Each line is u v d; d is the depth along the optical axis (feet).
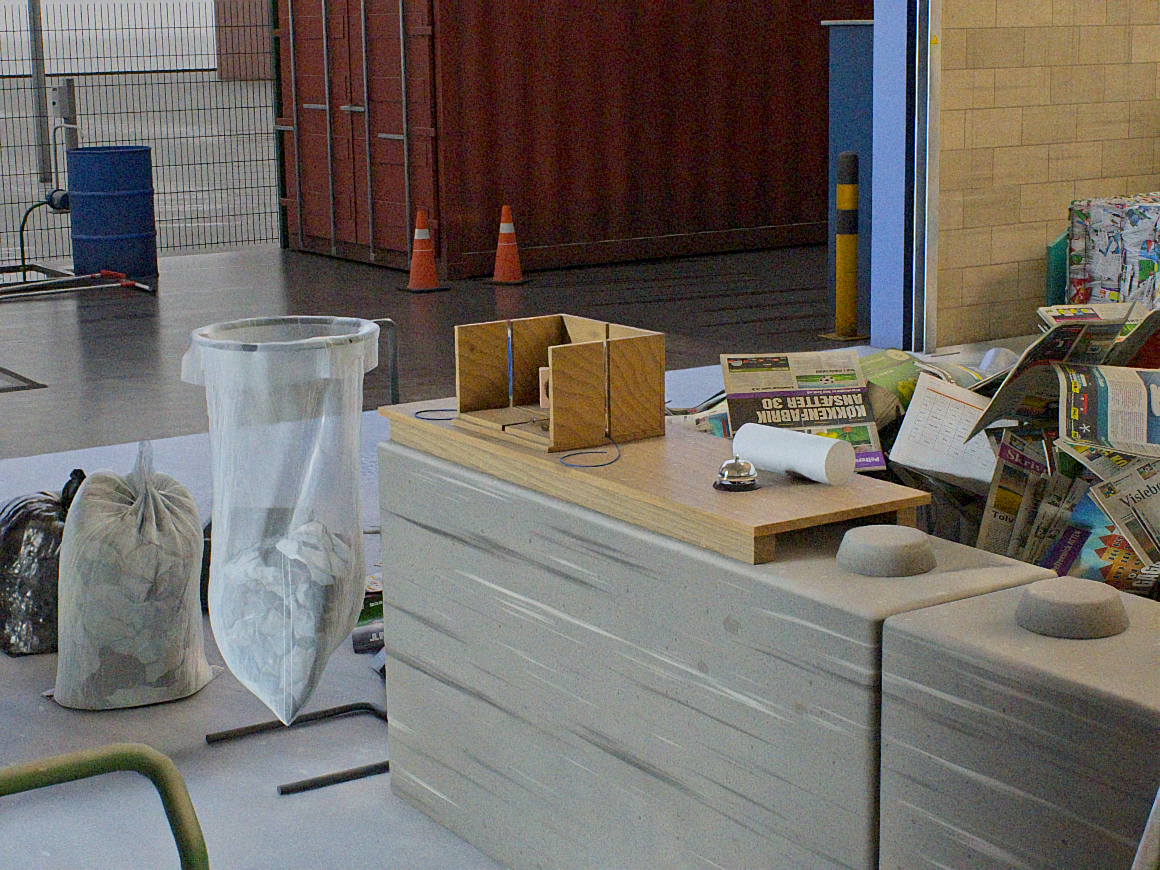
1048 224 34.591
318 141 47.638
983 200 33.669
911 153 32.618
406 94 43.599
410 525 13.724
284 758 15.313
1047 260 33.654
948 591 10.079
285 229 50.501
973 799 9.294
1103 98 34.840
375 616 18.446
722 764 10.950
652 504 11.357
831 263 37.250
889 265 33.198
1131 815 8.473
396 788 14.424
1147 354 13.865
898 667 9.628
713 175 47.088
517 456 12.460
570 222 45.194
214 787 14.751
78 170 44.205
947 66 32.763
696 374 31.532
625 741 11.754
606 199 45.623
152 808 14.371
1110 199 33.313
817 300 39.505
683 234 46.785
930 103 32.014
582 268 45.318
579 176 45.068
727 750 10.894
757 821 10.741
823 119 48.662
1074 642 9.222
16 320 38.886
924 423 12.731
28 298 42.069
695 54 46.181
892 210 32.969
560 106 44.479
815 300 39.510
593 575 11.824
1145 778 8.381
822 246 48.779
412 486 13.627
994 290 34.137
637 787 11.706
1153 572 11.000
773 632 10.415
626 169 45.648
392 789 14.482
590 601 11.888
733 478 11.286
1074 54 34.291
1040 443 12.395
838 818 10.148
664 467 11.928
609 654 11.783
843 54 36.241
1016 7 33.388
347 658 17.710
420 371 32.281
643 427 12.754
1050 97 34.141
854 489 11.282
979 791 9.253
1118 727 8.475
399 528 13.869
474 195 43.628
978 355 32.799
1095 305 15.068
